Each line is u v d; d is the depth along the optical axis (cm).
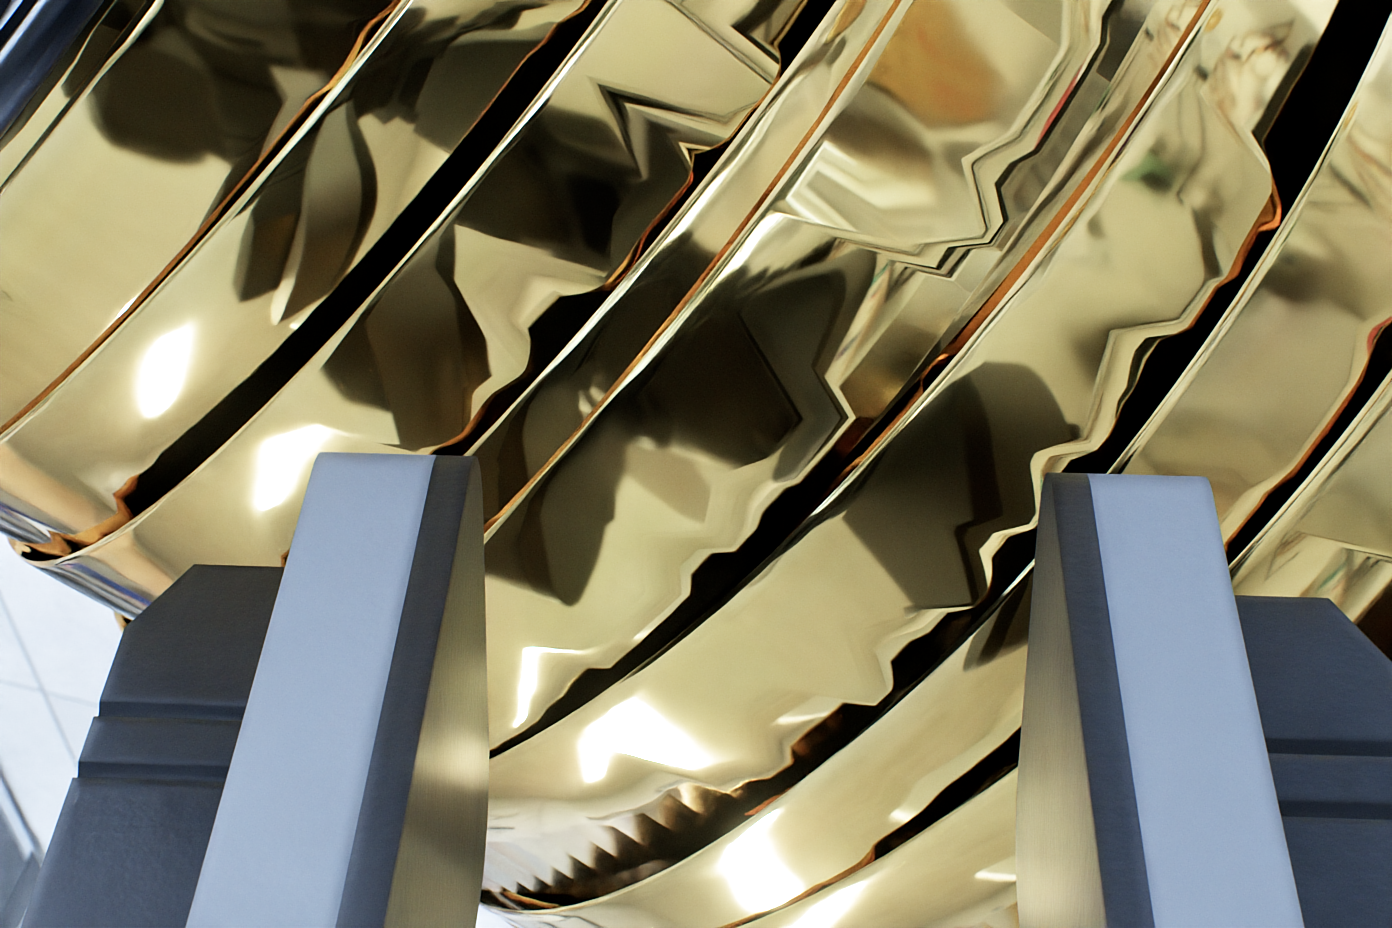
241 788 11.2
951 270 14.1
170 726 12.2
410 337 14.1
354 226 13.9
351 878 10.8
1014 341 14.2
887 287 14.0
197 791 11.9
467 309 14.1
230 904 10.6
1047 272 14.1
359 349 14.2
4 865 264.5
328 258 14.0
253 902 10.6
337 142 13.7
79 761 12.0
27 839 268.8
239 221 13.9
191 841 11.6
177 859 11.5
